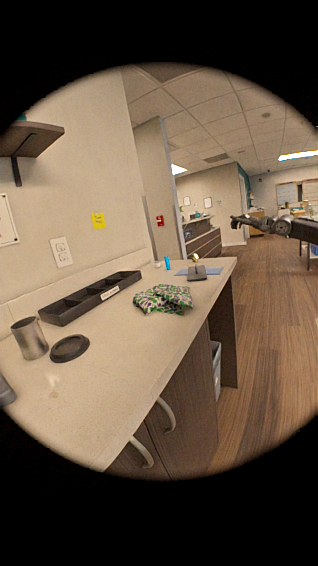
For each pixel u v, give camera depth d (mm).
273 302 2080
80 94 740
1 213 517
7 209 532
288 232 612
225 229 5676
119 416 230
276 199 7551
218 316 1041
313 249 2778
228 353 1087
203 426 561
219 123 2492
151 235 1238
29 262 602
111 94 915
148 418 305
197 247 3374
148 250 1167
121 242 995
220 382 1194
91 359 359
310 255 2743
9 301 525
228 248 5441
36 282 622
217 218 5687
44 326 543
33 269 614
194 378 488
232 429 893
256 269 3259
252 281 2786
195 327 422
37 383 308
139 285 762
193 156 3950
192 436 480
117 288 712
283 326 1635
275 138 3306
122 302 619
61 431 211
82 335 425
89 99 790
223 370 1148
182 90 1616
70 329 498
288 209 7145
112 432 208
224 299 989
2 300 525
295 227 593
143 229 1166
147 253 1157
